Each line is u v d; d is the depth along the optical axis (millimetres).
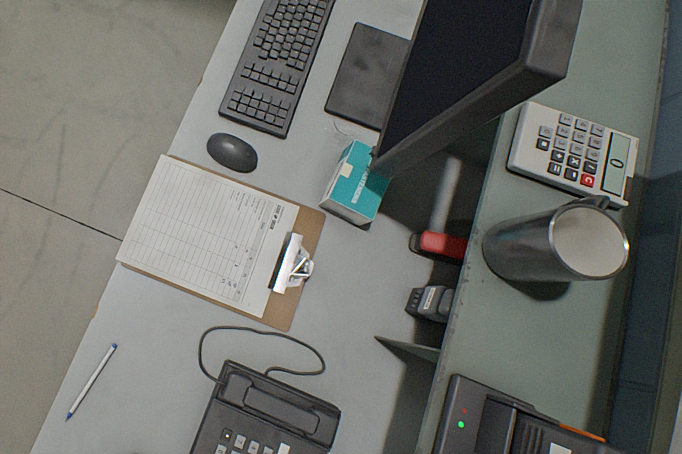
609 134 514
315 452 596
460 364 465
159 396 641
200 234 699
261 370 651
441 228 706
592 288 486
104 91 1848
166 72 1872
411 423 632
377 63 769
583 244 443
